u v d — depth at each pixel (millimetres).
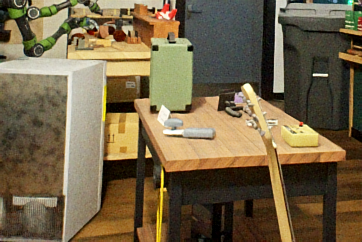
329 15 5372
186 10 6633
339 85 5442
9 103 3006
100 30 3967
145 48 3882
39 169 2990
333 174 2001
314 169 1992
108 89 6011
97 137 3318
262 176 1940
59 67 3093
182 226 2764
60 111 2972
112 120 3865
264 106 2679
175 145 1990
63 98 2969
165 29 3710
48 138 2982
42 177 2988
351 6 5424
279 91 6900
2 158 3014
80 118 3081
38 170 2990
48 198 2999
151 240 2615
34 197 3009
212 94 6745
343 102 5488
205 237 2495
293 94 5533
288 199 3683
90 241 3052
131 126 3815
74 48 3785
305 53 5444
